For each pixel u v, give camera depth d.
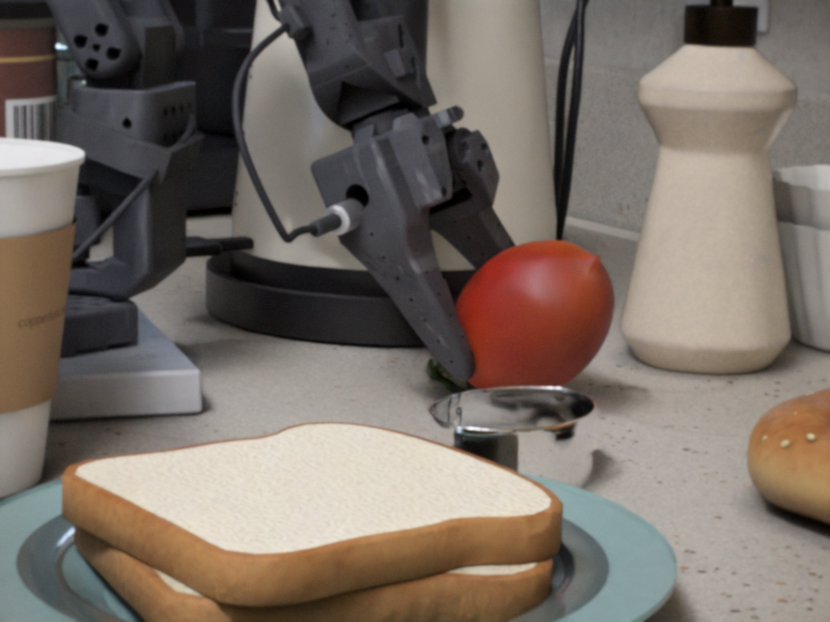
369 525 0.520
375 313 0.895
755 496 0.682
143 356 0.789
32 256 0.639
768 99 0.839
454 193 0.802
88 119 0.783
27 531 0.574
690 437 0.757
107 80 0.788
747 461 0.665
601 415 0.787
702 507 0.667
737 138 0.845
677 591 0.584
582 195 1.263
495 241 0.808
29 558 0.551
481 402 0.718
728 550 0.623
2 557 0.550
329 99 0.762
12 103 1.049
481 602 0.525
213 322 0.946
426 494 0.550
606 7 1.262
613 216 1.237
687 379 0.852
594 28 1.274
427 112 0.790
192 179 1.249
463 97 0.902
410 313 0.764
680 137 0.851
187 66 1.348
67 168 0.644
